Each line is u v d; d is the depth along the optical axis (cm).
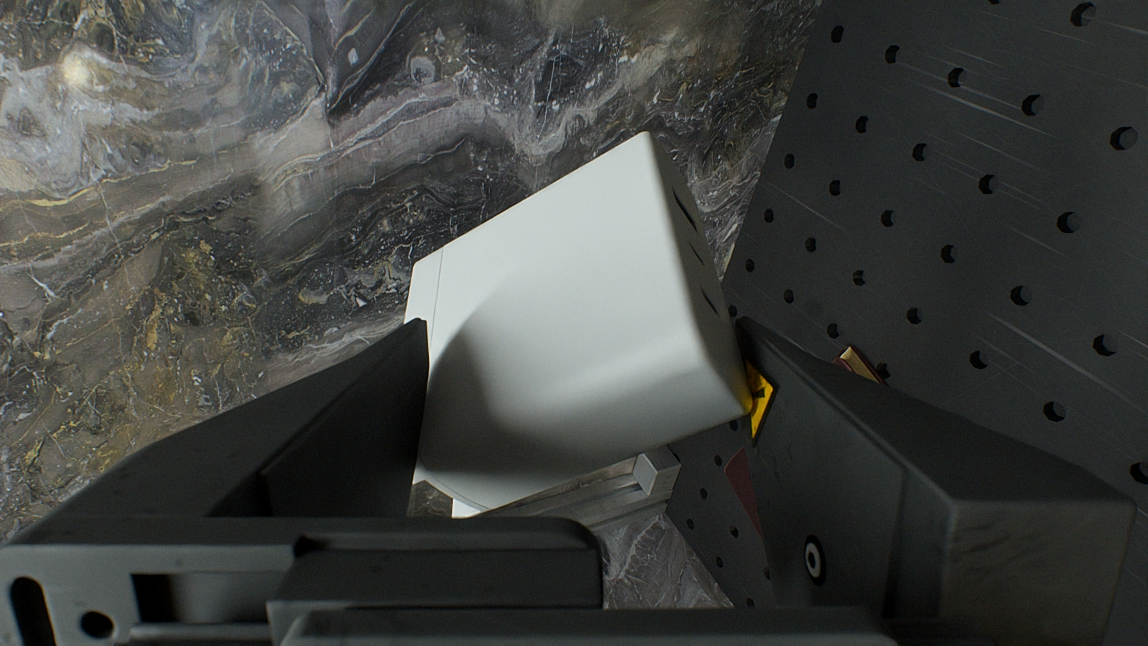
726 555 68.5
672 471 73.0
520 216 16.3
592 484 73.6
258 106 35.6
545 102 43.8
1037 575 7.0
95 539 6.2
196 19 32.0
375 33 36.3
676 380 11.5
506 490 14.0
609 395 11.8
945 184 43.7
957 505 6.8
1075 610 7.2
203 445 8.2
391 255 44.8
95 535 6.3
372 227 42.9
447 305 15.9
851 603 9.0
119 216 35.3
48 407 39.3
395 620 5.2
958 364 44.5
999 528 6.9
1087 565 7.0
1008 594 7.1
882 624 5.2
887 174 47.3
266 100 35.6
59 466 41.8
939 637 6.1
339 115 37.9
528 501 69.5
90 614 6.5
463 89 40.6
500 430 12.7
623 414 12.1
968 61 41.4
